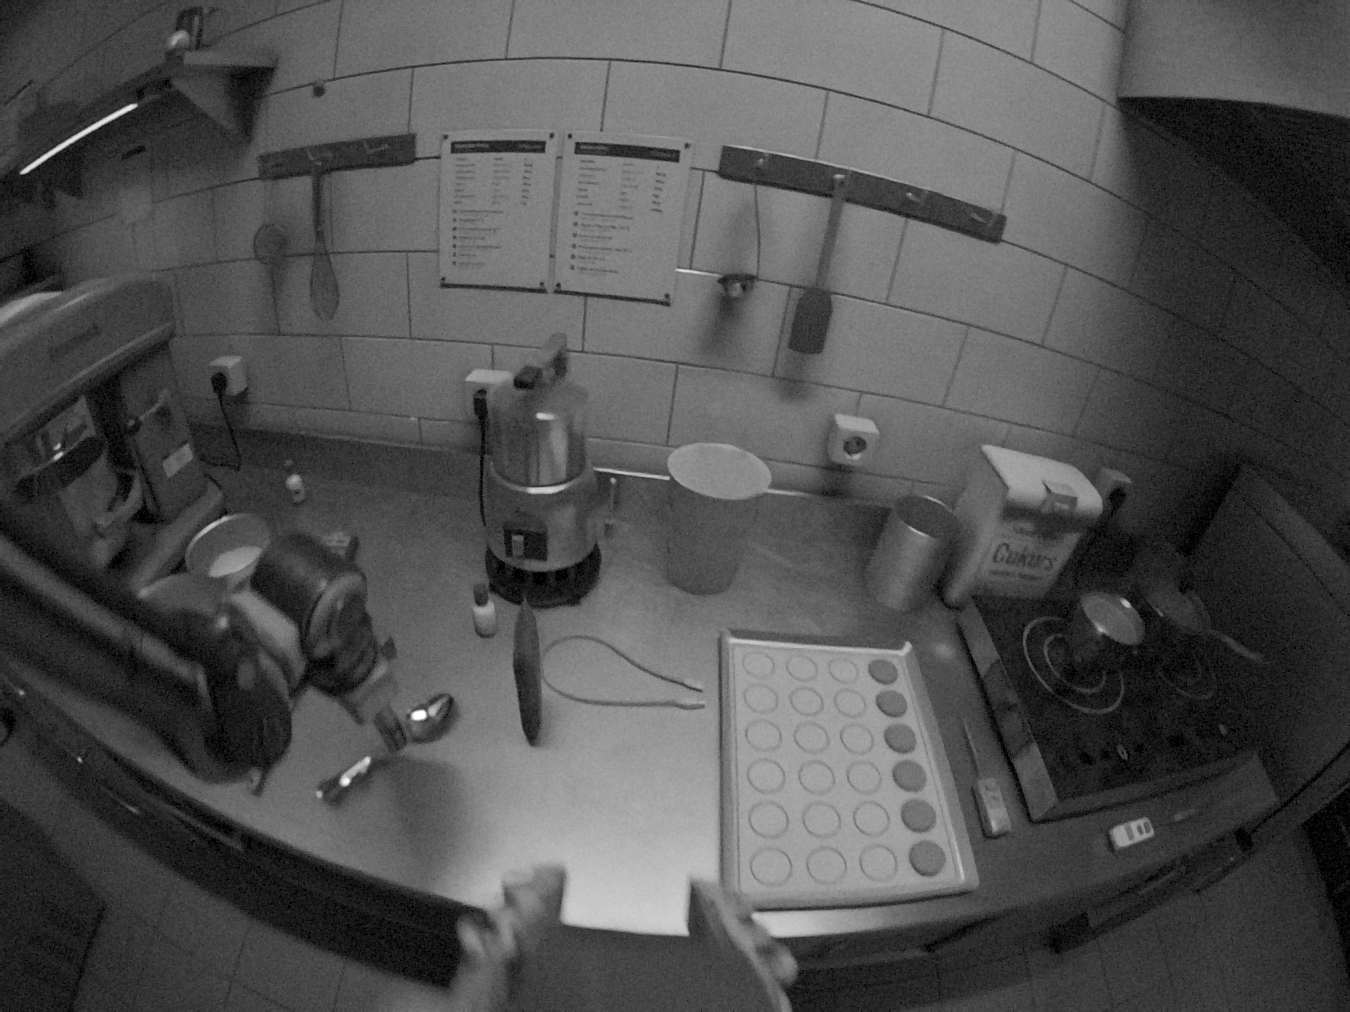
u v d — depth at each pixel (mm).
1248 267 630
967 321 774
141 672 151
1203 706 611
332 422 906
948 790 579
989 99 575
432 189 681
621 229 720
